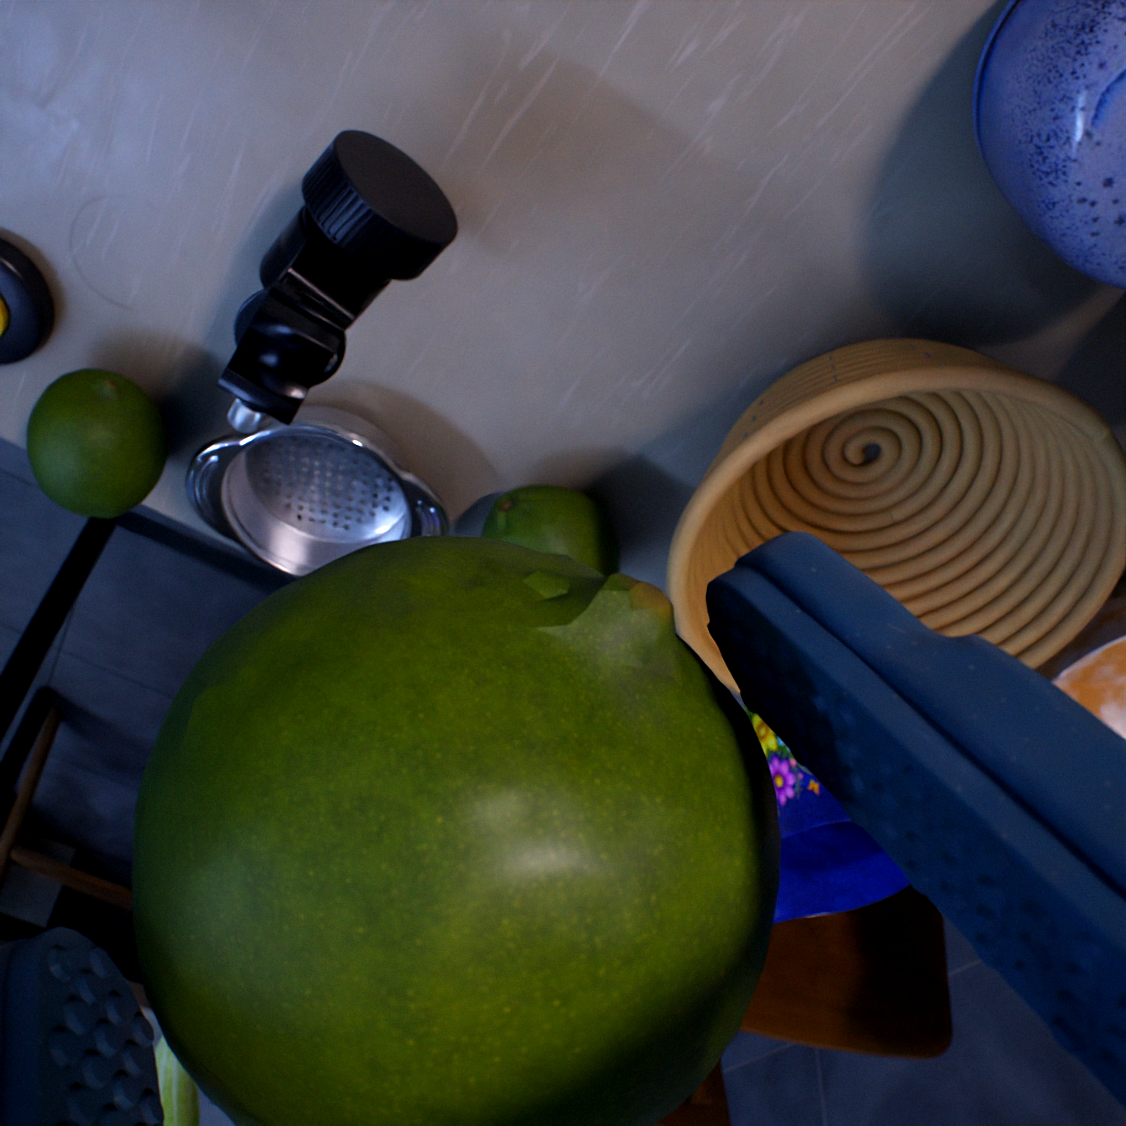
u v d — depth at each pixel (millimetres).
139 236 372
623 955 67
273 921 64
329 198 283
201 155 349
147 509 1455
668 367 413
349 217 283
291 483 460
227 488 432
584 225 369
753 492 435
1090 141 261
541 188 359
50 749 1785
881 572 458
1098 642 442
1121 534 356
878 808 73
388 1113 64
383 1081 63
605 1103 70
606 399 425
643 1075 71
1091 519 373
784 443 424
